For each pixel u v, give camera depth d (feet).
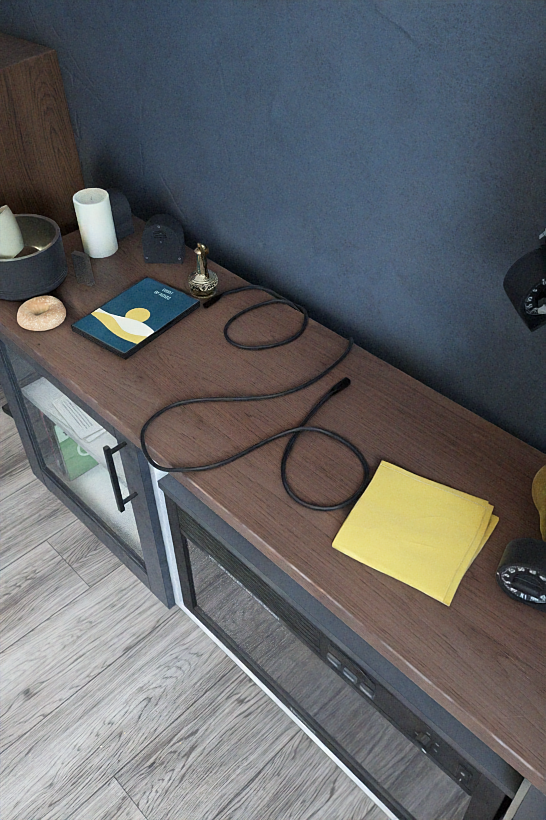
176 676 4.969
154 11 4.677
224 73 4.490
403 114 3.696
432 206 3.845
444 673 2.801
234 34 4.270
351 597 3.040
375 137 3.893
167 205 5.676
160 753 4.616
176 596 5.010
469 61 3.308
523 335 3.833
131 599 5.396
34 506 6.036
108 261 4.883
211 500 3.435
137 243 5.036
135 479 4.223
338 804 4.389
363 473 3.518
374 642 2.943
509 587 2.996
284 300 4.494
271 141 4.483
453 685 2.767
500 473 3.502
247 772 4.525
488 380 4.164
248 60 4.290
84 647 5.135
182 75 4.785
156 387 3.986
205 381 4.013
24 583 5.515
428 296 4.177
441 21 3.312
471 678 2.786
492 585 3.069
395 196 3.991
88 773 4.544
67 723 4.764
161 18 4.662
